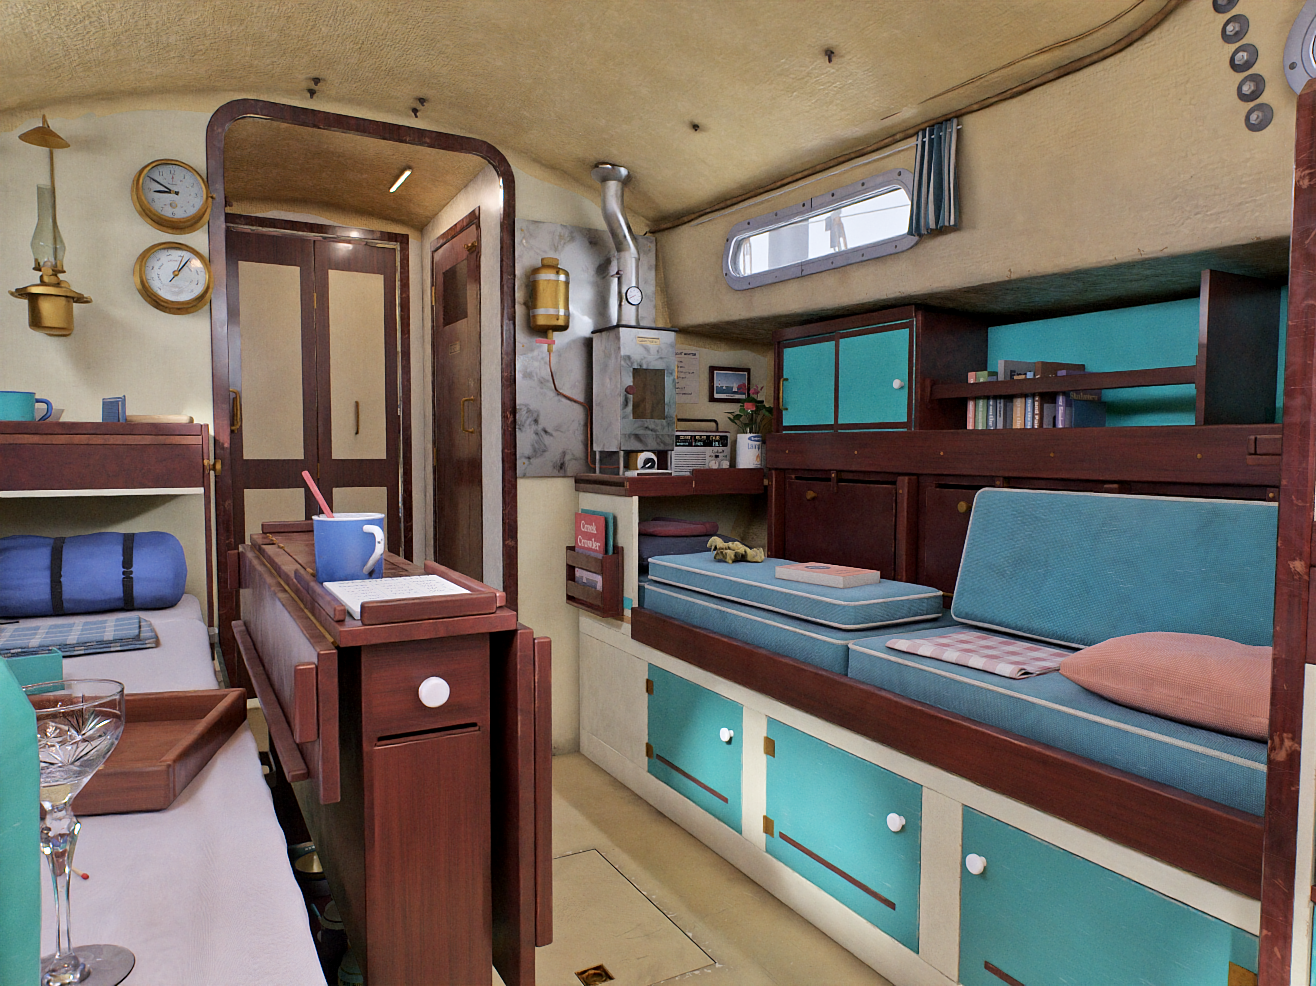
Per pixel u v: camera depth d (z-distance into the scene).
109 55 1.758
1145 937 1.082
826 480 2.550
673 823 2.093
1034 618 1.526
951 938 1.354
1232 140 1.307
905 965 1.442
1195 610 1.301
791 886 1.705
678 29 1.713
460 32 1.822
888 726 1.434
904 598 1.681
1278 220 1.274
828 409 2.255
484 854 0.911
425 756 0.875
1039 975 1.217
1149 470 1.485
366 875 0.853
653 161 2.263
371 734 0.848
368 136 2.223
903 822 1.433
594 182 2.465
